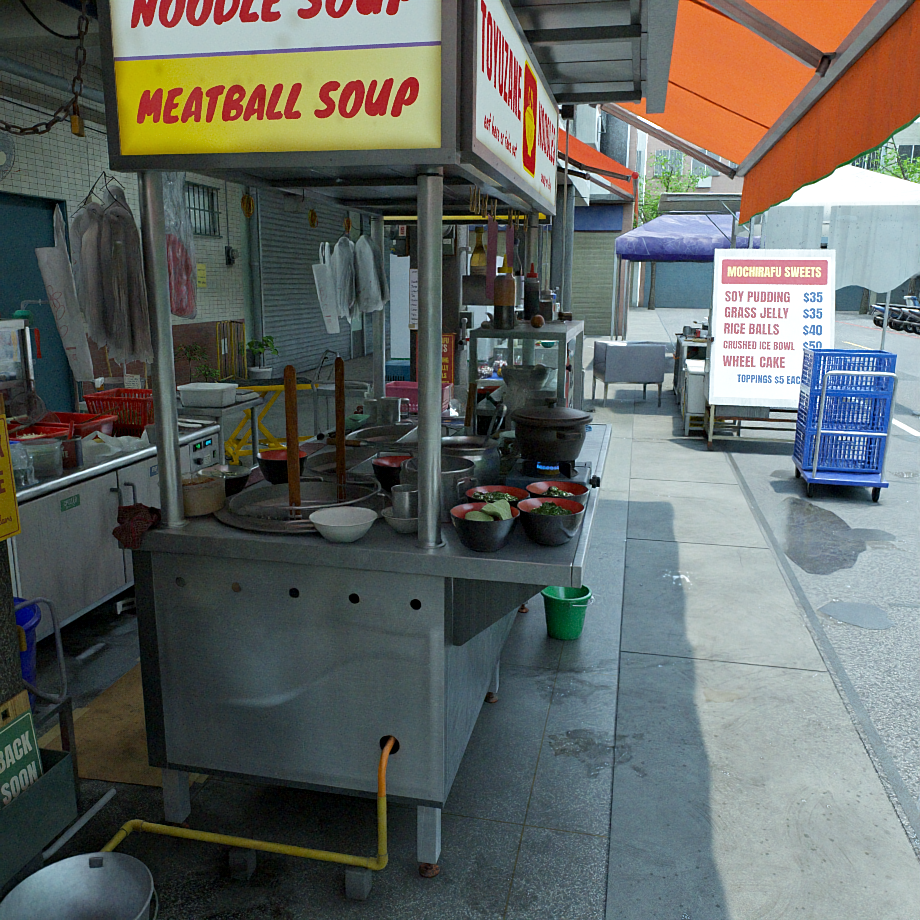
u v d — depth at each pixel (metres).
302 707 1.940
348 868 1.915
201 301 9.750
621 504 5.353
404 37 1.570
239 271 10.629
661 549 4.459
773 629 3.443
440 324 1.737
